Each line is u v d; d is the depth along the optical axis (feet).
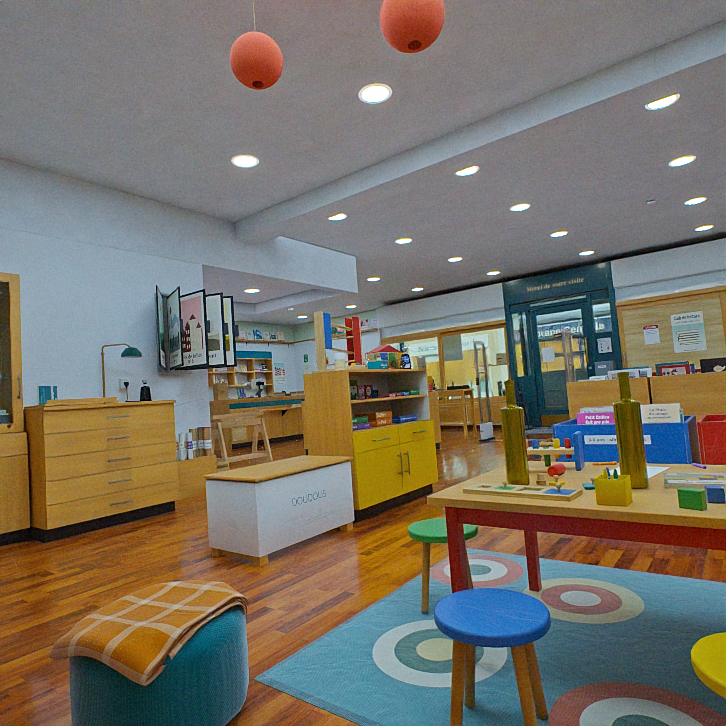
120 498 12.229
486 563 7.710
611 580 6.703
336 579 7.557
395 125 12.659
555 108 11.560
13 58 9.280
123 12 8.410
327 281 22.467
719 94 12.259
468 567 6.132
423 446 12.938
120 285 14.949
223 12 8.579
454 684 3.772
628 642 5.108
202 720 3.949
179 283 16.533
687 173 17.060
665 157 15.666
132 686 3.785
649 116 13.091
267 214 17.486
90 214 14.451
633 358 27.147
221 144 12.958
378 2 8.613
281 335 44.244
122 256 15.086
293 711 4.418
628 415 4.714
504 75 10.918
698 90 12.021
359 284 30.633
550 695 4.341
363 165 14.749
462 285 33.194
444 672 4.822
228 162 13.954
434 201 17.987
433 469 13.215
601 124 13.337
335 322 42.445
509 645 3.524
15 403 11.481
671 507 3.950
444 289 34.094
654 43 10.189
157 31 8.897
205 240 17.513
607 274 27.846
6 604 7.475
